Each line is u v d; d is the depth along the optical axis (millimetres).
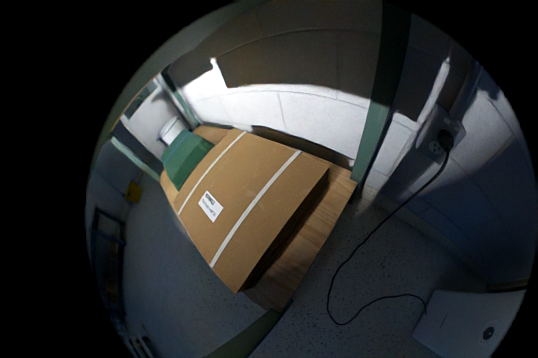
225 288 536
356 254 554
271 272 383
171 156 459
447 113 124
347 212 610
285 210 327
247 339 169
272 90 322
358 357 397
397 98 189
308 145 517
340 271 538
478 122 82
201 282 546
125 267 570
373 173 458
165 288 526
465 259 425
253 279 338
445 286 448
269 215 326
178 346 369
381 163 395
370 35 79
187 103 529
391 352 380
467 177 201
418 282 484
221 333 456
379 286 503
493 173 116
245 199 344
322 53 162
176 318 460
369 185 531
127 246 665
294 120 422
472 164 165
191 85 338
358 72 180
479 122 80
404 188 419
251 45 153
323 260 557
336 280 528
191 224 337
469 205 248
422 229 529
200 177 390
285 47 161
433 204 375
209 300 515
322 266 549
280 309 348
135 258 606
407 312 445
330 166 477
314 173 352
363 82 198
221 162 398
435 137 175
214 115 590
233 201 346
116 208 570
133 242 668
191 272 563
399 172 377
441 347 160
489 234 218
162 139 561
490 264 265
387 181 447
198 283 544
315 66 203
